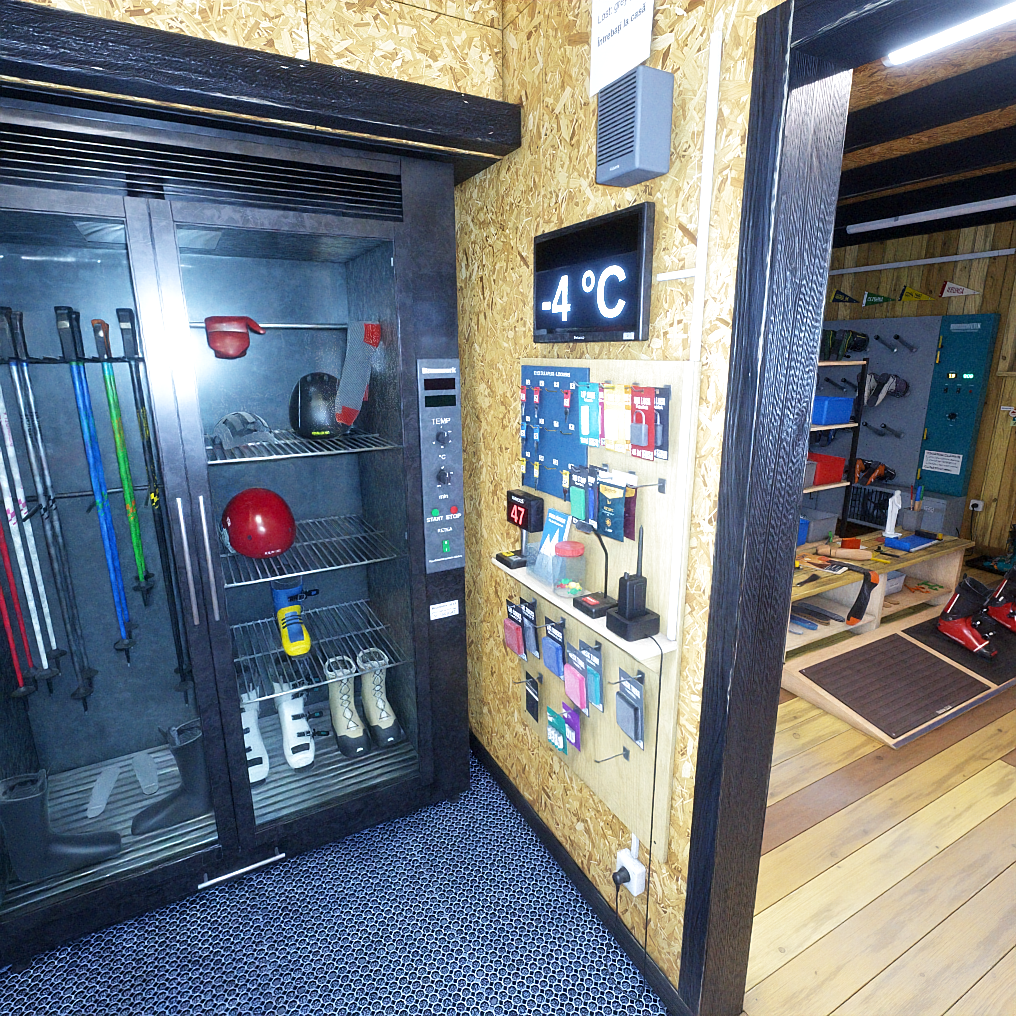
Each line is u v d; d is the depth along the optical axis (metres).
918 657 3.131
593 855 1.791
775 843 2.061
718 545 1.199
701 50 1.096
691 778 1.367
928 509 4.894
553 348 1.641
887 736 2.591
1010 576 3.389
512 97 1.663
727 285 1.111
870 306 5.408
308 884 1.921
